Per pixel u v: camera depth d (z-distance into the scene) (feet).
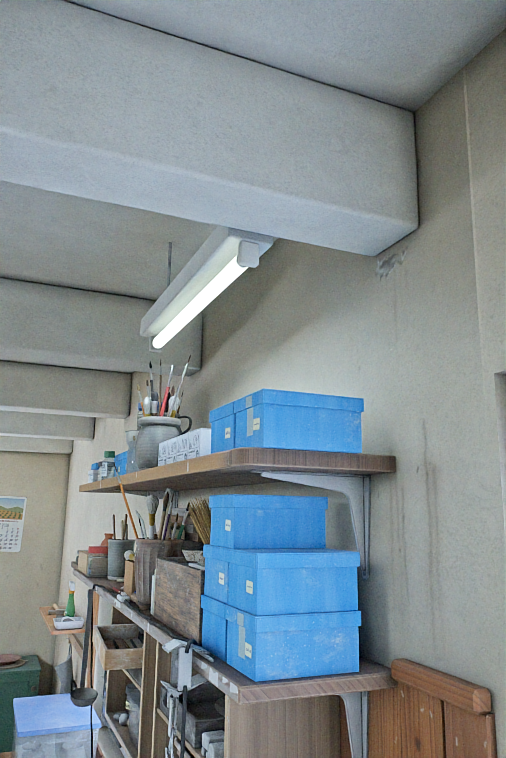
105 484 6.123
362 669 2.959
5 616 15.275
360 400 3.096
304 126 3.001
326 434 2.993
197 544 5.522
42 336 5.851
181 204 2.968
